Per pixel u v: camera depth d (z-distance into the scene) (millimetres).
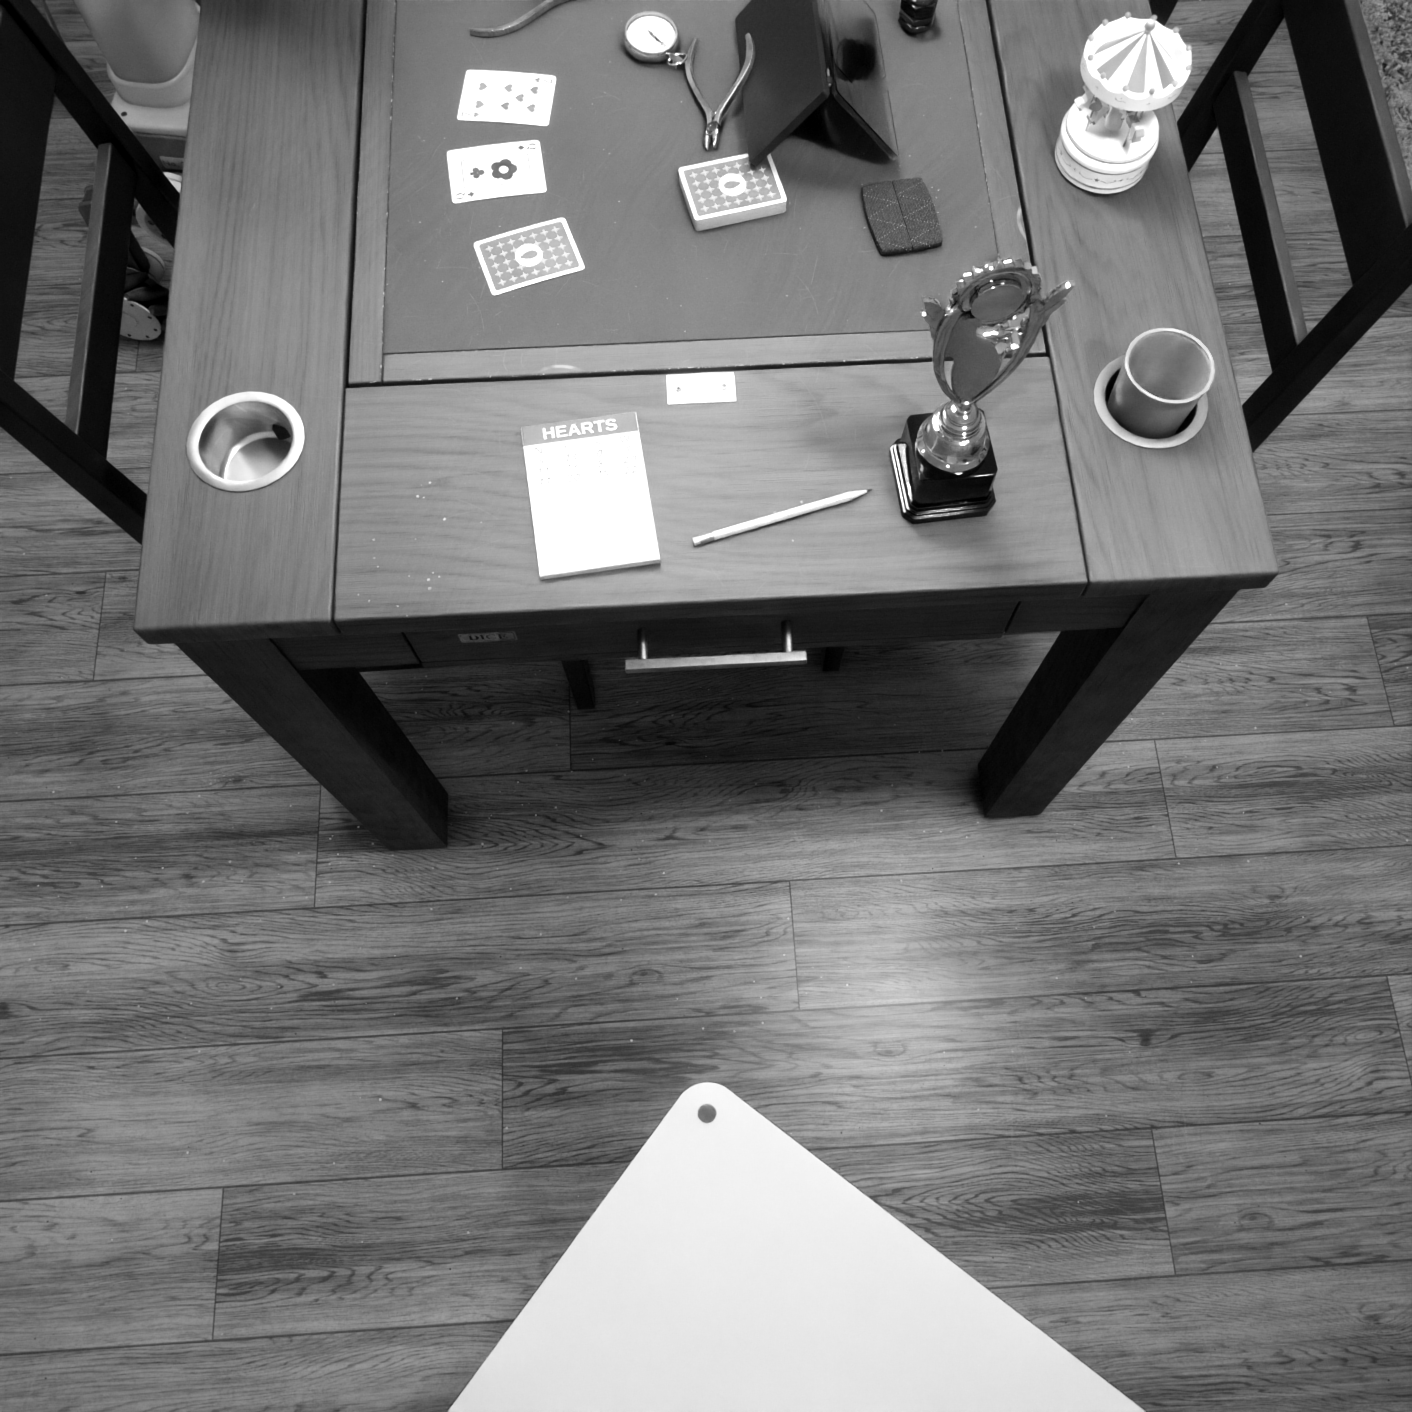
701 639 1087
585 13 1188
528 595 983
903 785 1734
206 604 977
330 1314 1503
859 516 1010
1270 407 1195
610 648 1093
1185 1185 1562
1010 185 1124
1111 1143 1578
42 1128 1571
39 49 1125
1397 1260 1536
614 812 1716
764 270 1090
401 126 1140
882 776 1738
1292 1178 1567
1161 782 1739
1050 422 1042
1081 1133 1582
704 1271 714
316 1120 1577
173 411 1036
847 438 1034
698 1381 695
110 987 1630
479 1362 1487
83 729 1748
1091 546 1003
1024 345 858
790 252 1097
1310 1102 1598
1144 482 1023
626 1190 728
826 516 1010
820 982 1642
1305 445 1924
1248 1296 1521
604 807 1718
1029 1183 1561
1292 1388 1487
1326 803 1732
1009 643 1807
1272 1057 1616
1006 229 1108
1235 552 1002
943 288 1086
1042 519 1011
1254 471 1028
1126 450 1033
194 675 1777
